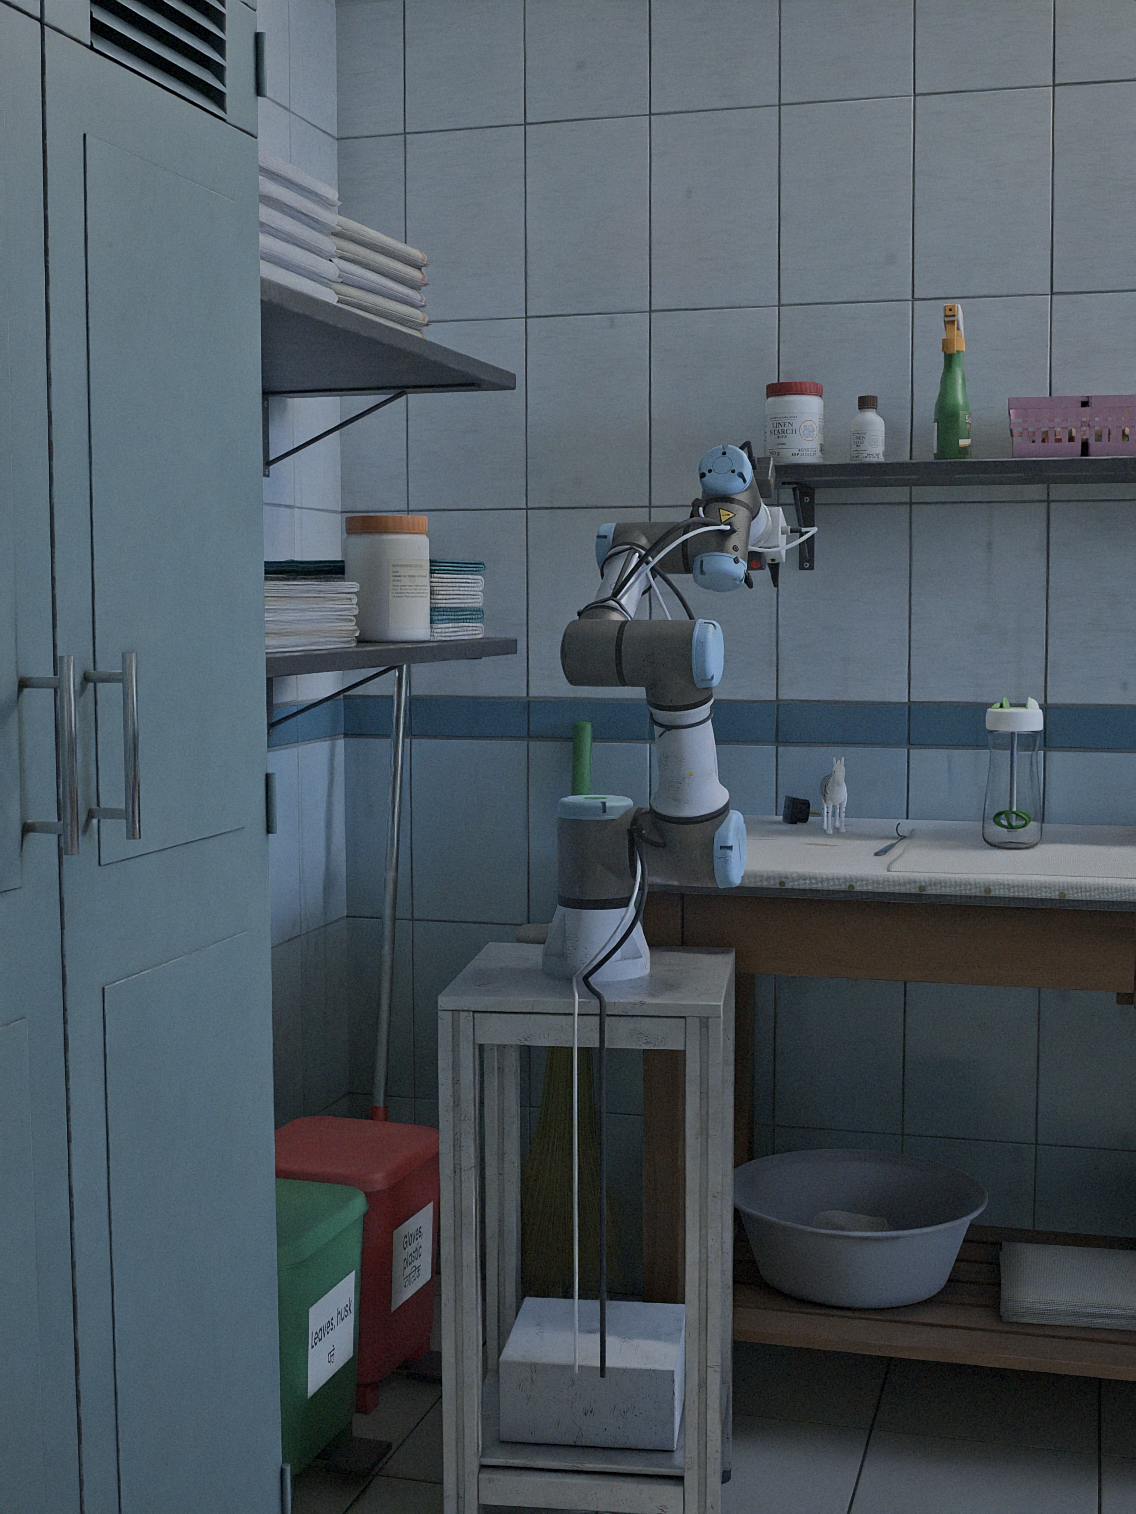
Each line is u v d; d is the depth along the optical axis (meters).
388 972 2.903
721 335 2.814
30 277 1.370
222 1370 1.710
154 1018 1.574
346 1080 3.079
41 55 1.380
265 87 1.729
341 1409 2.382
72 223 1.424
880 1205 2.694
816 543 2.800
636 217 2.835
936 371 2.730
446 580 2.537
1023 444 2.532
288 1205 2.361
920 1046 2.818
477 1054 2.058
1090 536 2.688
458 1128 2.049
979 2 2.668
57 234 1.404
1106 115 2.633
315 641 2.084
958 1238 2.468
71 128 1.419
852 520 2.782
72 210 1.424
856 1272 2.413
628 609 2.090
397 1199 2.549
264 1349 1.803
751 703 2.850
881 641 2.785
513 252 2.893
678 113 2.805
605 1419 2.113
